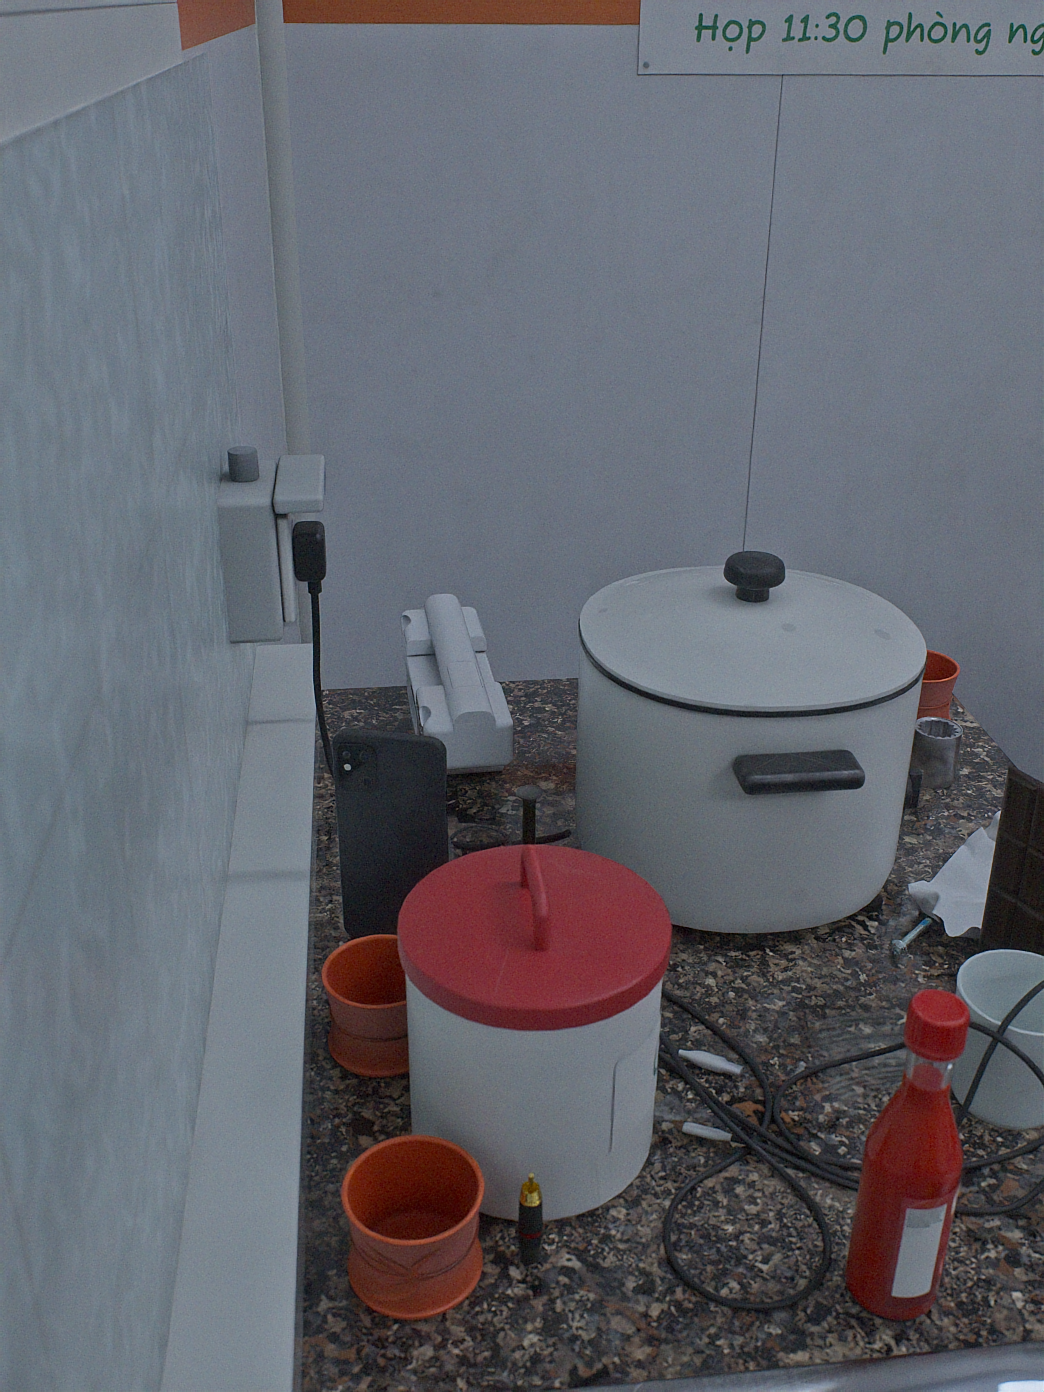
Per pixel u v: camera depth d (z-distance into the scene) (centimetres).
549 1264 72.6
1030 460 217.3
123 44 68.0
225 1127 74.4
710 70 186.0
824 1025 89.6
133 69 70.9
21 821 41.1
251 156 158.5
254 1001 83.7
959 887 103.0
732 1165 78.9
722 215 195.0
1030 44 189.2
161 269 76.1
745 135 190.6
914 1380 26.6
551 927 73.2
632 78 185.6
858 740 90.3
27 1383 38.8
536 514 211.7
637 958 71.0
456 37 180.9
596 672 94.8
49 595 46.0
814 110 190.1
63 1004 45.3
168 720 71.1
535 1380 66.5
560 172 189.9
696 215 194.6
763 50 185.7
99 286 57.5
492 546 213.2
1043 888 85.4
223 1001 83.7
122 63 67.5
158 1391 59.1
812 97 189.3
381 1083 84.6
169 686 72.0
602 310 199.0
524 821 100.8
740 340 203.3
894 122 192.1
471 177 188.9
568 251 194.8
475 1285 70.9
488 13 179.9
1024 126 194.3
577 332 200.0
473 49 181.8
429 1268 68.1
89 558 52.9
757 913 94.9
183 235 86.6
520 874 76.3
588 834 100.8
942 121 192.8
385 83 182.4
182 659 77.4
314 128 183.8
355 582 213.3
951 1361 27.1
